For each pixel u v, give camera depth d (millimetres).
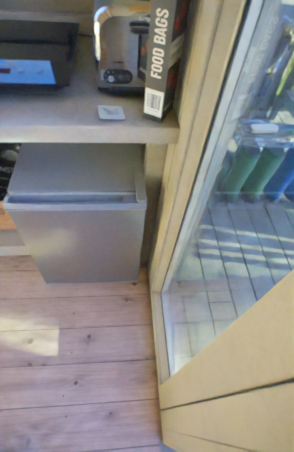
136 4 578
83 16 919
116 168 945
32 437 983
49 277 1241
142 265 1433
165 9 471
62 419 1022
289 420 241
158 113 631
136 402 1072
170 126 644
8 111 637
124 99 701
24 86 631
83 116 644
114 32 593
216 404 429
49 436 988
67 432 999
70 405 1066
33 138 635
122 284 1364
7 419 1009
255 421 303
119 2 578
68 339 1193
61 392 1073
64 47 712
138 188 878
